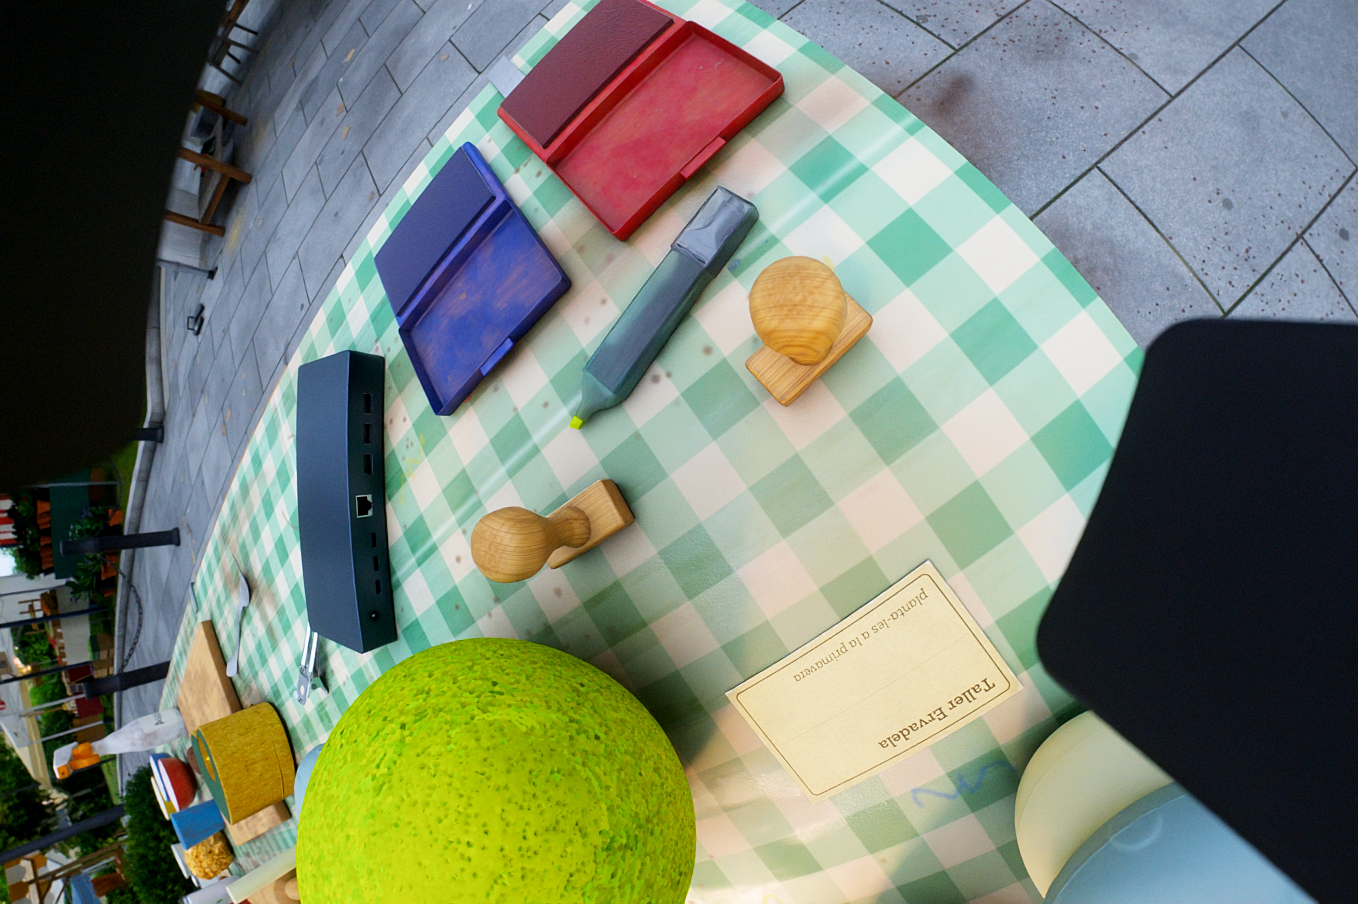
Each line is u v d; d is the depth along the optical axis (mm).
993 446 140
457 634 229
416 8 1479
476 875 80
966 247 143
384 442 255
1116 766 84
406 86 1427
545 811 95
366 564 235
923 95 767
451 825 86
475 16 1302
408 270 233
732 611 173
